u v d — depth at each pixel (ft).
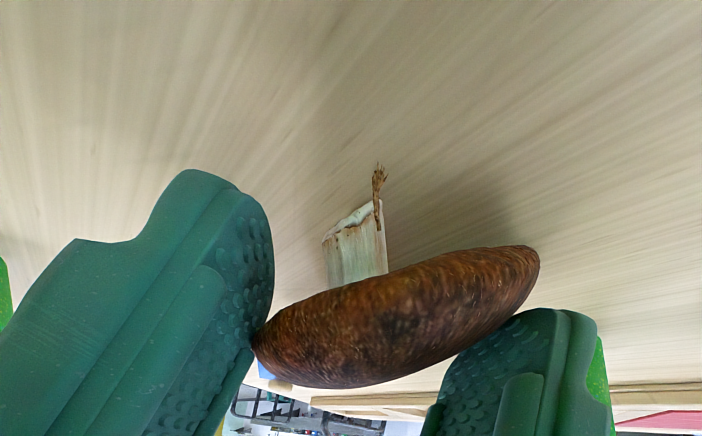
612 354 0.308
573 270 0.184
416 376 0.507
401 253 0.188
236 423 13.907
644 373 0.354
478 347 0.173
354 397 0.797
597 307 0.222
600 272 0.183
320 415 9.306
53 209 0.186
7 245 0.237
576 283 0.196
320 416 9.297
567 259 0.175
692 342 0.260
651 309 0.216
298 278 0.233
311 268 0.217
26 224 0.205
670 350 0.282
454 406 0.171
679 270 0.173
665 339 0.260
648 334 0.255
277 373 0.176
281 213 0.166
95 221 0.193
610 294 0.204
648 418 0.465
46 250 0.237
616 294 0.203
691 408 0.374
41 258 0.252
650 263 0.170
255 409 5.260
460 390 0.172
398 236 0.173
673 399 0.371
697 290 0.189
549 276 0.193
